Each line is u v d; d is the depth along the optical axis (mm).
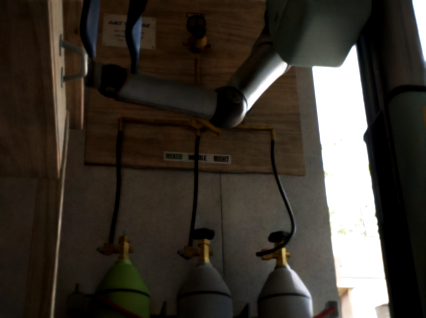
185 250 1864
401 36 1568
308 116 2279
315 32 1622
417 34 1581
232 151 2147
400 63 1532
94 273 1916
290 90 2291
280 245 1897
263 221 2075
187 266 1970
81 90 1310
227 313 1764
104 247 1830
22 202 1977
